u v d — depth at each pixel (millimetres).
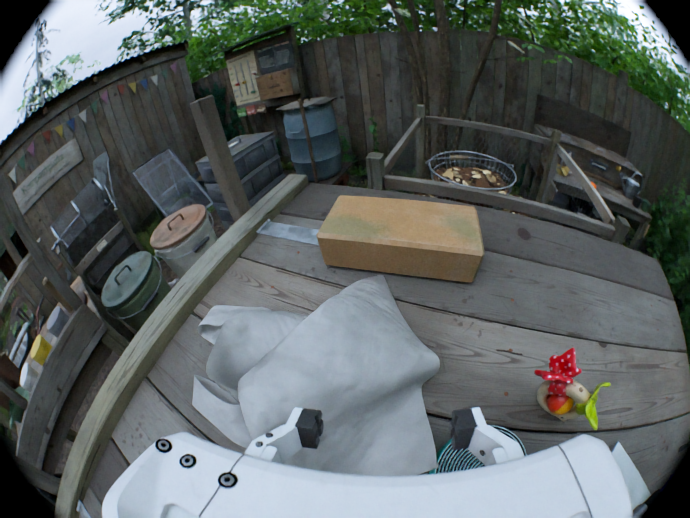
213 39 2670
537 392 196
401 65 1813
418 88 1632
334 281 388
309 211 536
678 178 732
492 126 1096
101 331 486
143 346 294
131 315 695
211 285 411
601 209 543
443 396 241
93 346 452
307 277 399
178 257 884
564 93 1265
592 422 116
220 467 65
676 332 144
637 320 215
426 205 382
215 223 2416
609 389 170
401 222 357
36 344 276
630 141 1064
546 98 1347
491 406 219
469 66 1566
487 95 1681
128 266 746
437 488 56
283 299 372
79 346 401
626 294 257
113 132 1772
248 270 427
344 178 2099
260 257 447
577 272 327
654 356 154
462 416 101
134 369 265
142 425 218
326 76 2142
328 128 1654
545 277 330
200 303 381
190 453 68
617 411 141
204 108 356
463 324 304
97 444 161
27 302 965
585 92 1121
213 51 2703
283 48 1834
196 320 355
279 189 584
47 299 1270
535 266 350
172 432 219
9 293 170
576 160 1285
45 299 1241
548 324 273
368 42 1745
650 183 1103
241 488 57
